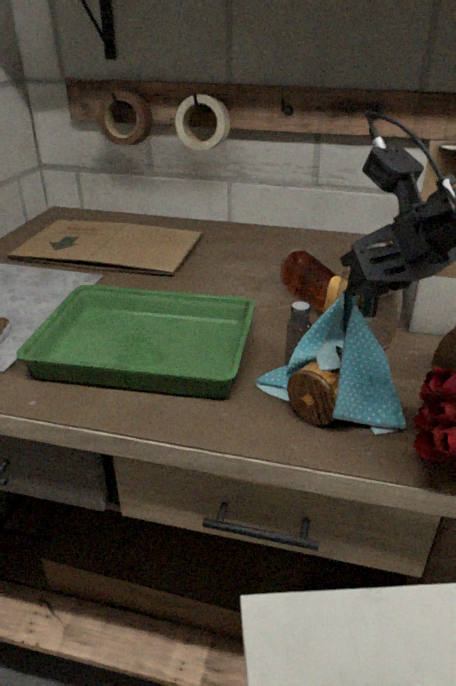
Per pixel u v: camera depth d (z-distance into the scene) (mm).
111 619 1160
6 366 786
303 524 686
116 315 913
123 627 1145
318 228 1278
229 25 1099
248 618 558
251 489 692
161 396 732
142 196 1343
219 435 667
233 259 1125
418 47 1041
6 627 1144
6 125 1217
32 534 1346
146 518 777
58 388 746
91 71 1212
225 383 704
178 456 662
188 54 1146
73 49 1195
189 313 902
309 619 557
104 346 830
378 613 563
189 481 712
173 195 1322
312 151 1190
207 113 1179
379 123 1109
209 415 699
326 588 1225
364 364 670
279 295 987
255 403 720
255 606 569
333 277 891
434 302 839
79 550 1180
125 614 1169
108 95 1155
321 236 1239
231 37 1110
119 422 686
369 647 533
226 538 1208
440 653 529
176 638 1126
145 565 1149
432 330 865
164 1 1103
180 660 1089
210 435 667
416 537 667
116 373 724
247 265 1099
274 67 1119
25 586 1226
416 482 603
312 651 530
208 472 665
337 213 1249
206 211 1324
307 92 1109
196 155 1257
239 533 679
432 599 577
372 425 679
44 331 798
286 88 1115
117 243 1146
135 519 1251
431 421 580
